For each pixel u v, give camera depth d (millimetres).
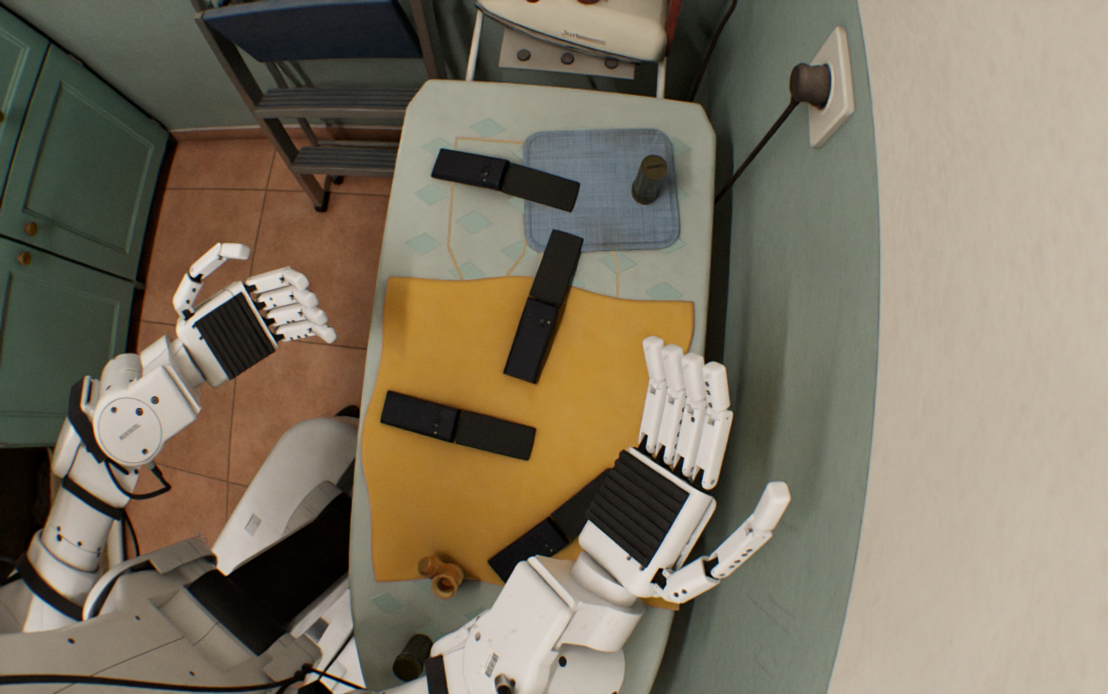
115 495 507
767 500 318
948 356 292
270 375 1576
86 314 1297
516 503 682
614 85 1258
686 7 947
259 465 1550
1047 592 175
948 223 298
